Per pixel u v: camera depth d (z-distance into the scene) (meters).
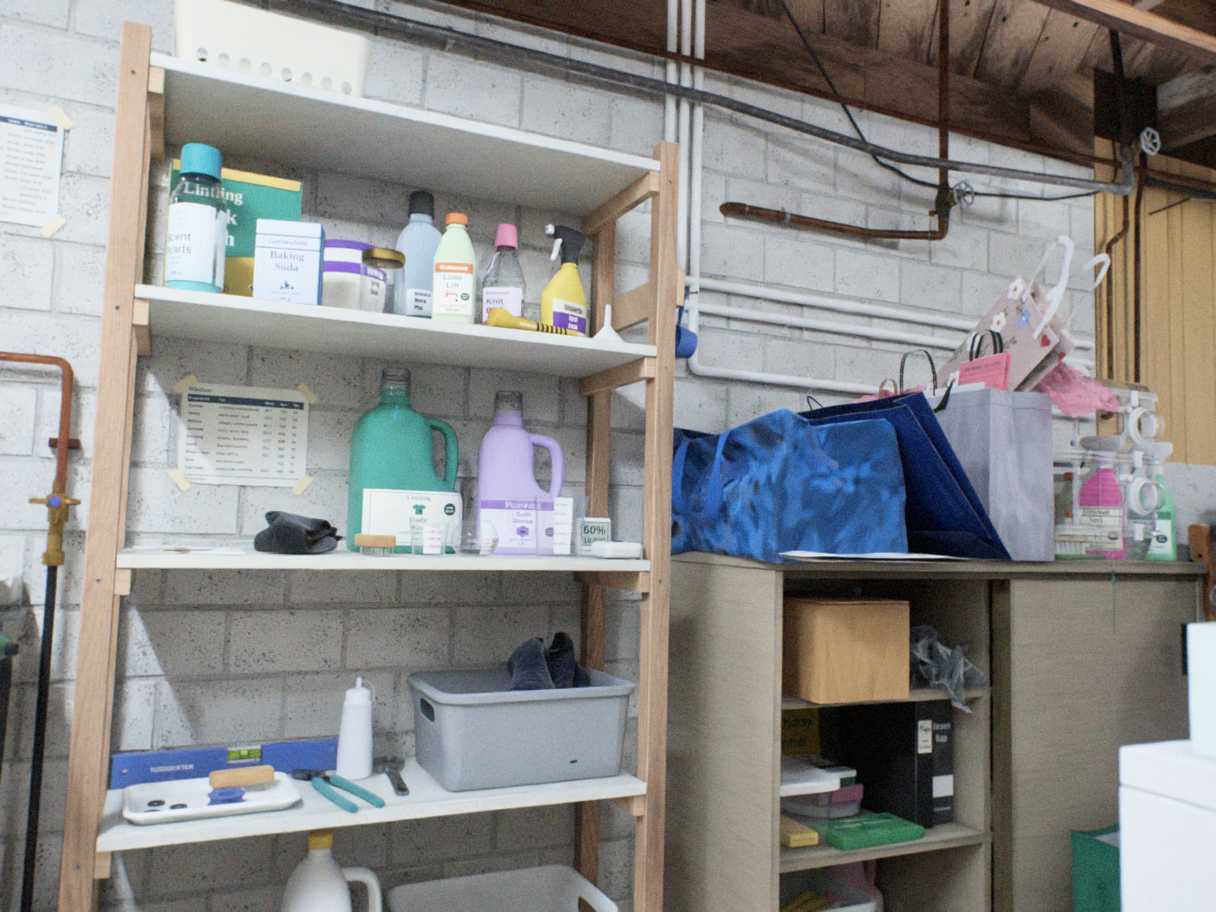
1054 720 1.863
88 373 1.582
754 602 1.650
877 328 2.275
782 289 2.197
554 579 1.911
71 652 1.548
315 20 1.776
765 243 2.184
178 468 1.628
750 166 2.172
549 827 1.874
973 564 1.780
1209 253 2.876
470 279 1.562
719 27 2.424
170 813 1.337
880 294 2.313
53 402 1.559
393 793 1.522
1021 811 1.812
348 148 1.650
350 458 1.665
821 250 2.245
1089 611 1.922
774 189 2.198
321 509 1.728
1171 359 2.772
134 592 1.593
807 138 2.248
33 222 1.558
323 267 1.514
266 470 1.686
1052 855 1.838
